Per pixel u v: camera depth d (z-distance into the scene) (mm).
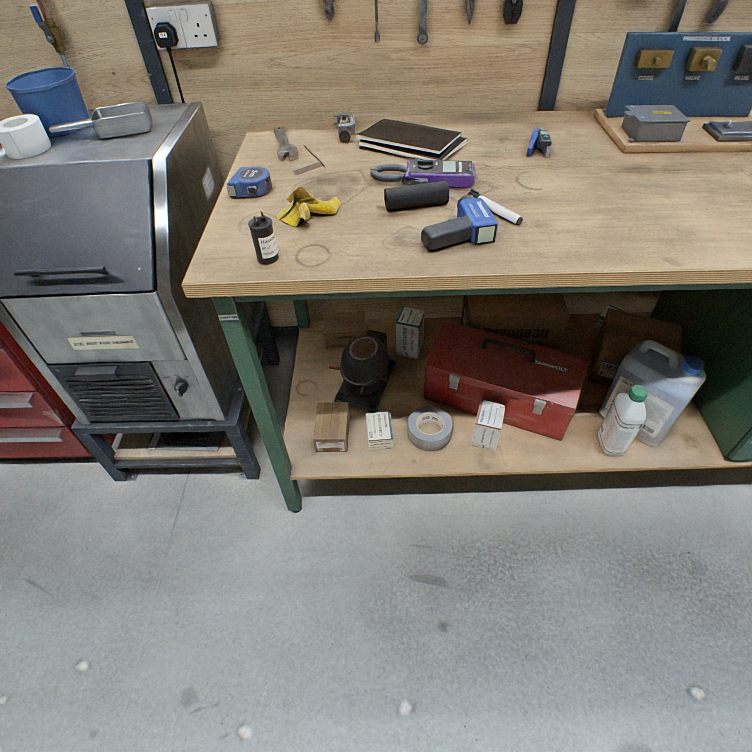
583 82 1270
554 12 1154
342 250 875
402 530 1465
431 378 1440
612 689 1171
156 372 1266
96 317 1088
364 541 1446
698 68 1087
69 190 1021
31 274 989
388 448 1398
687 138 1110
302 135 1217
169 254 1037
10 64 1219
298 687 1198
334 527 1478
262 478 1598
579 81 1268
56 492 1583
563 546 1415
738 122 1127
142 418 1364
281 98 1297
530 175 1042
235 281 825
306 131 1233
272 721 1151
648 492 1518
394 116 1280
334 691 1191
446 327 1471
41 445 1533
